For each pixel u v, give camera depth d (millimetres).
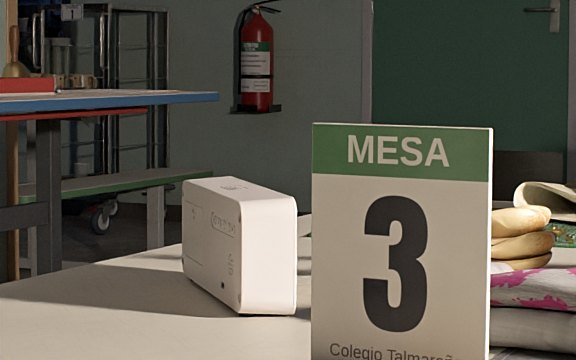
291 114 6901
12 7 4193
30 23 11179
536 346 768
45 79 3342
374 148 631
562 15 6325
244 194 909
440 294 620
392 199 629
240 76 6853
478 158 607
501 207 1549
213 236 938
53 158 3836
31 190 4493
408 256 626
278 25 6899
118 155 7202
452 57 6550
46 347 783
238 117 7019
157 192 5191
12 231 4237
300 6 6845
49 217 3839
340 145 640
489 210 606
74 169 7429
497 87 6471
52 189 3837
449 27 6546
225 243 905
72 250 6075
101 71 7190
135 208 7279
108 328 841
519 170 6453
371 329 638
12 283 1006
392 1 6652
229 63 7020
